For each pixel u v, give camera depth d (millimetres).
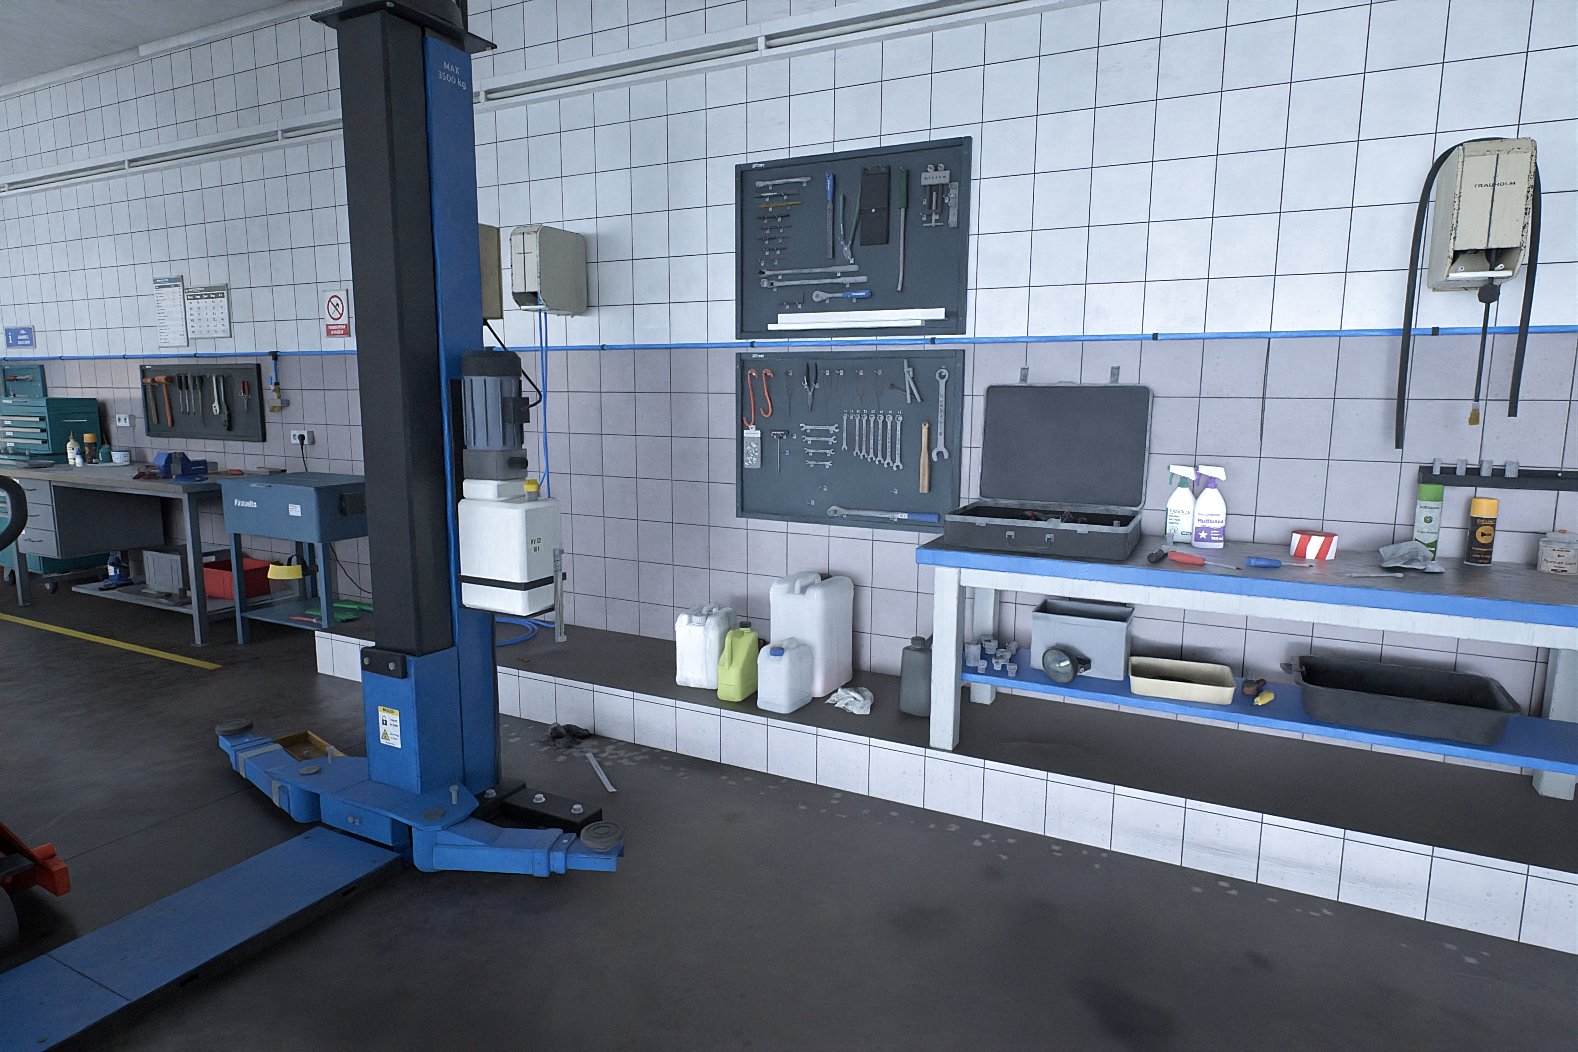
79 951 2151
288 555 5500
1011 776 2869
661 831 2852
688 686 3600
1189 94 2996
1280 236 2930
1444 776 2798
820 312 3682
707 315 3945
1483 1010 2048
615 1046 1920
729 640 3396
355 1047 1913
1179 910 2435
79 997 1990
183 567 5364
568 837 2606
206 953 2146
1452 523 2817
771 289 3770
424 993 2084
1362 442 2899
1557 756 2362
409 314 2593
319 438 5230
